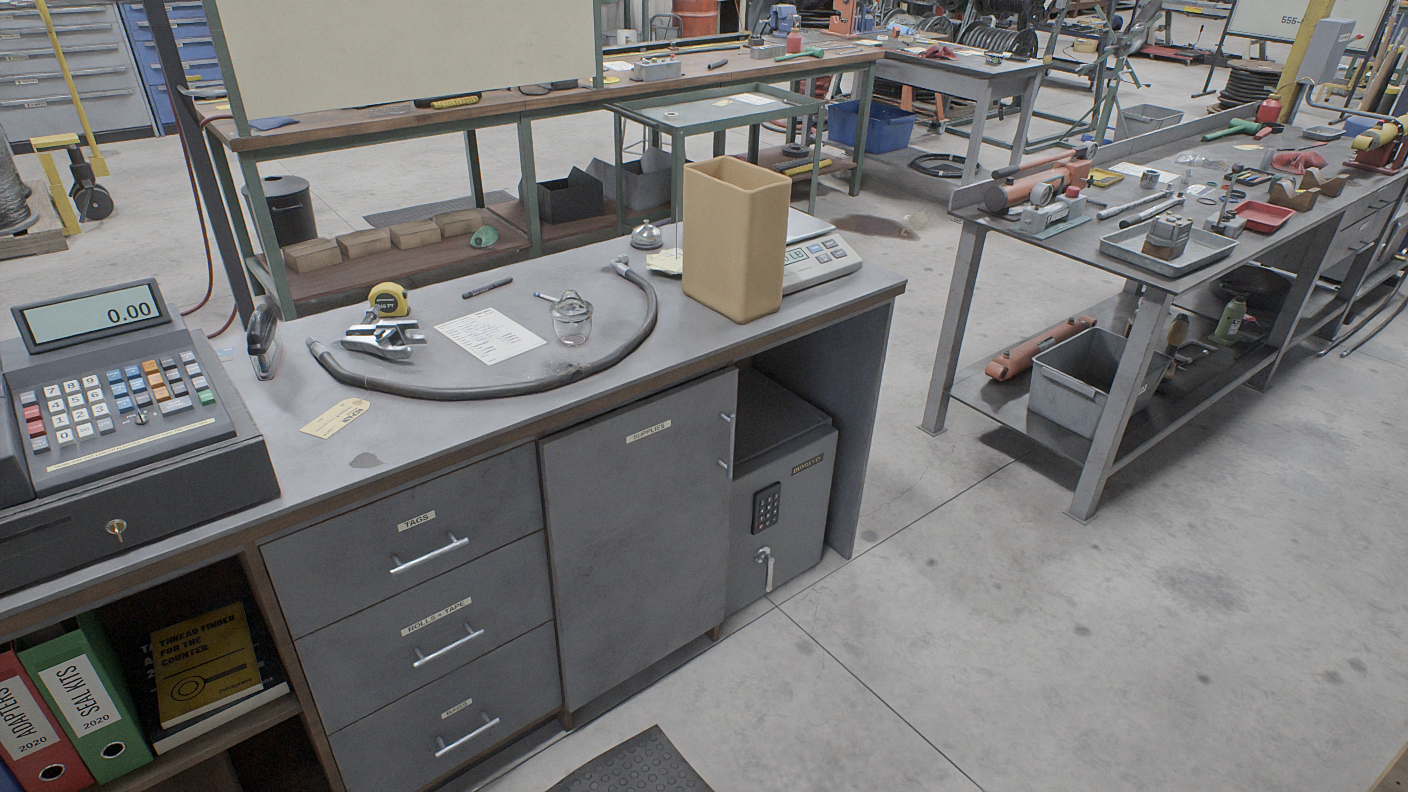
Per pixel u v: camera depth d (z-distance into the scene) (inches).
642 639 78.12
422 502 56.04
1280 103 146.92
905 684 84.34
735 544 85.63
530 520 63.16
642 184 171.95
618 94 154.49
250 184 123.65
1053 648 88.82
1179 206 109.65
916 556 100.32
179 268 164.71
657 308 71.10
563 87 151.13
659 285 76.13
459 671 65.62
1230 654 88.77
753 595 92.48
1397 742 80.11
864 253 180.68
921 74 194.33
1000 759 77.42
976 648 88.54
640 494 68.63
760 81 176.40
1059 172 108.53
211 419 46.78
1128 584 97.25
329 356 61.66
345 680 58.71
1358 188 118.41
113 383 48.06
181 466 44.87
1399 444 123.49
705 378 67.90
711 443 71.55
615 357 63.30
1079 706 82.64
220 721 56.07
